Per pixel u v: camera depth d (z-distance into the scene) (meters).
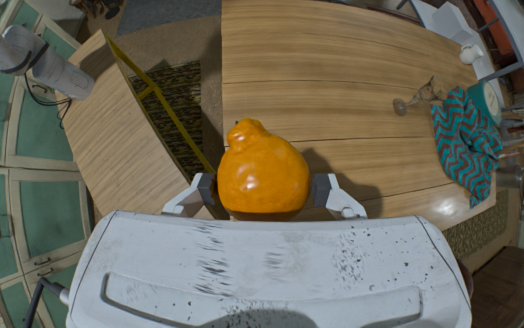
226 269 0.072
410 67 0.424
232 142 0.123
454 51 0.453
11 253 0.347
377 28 0.425
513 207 1.326
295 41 0.404
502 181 1.242
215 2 1.182
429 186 0.406
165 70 1.126
